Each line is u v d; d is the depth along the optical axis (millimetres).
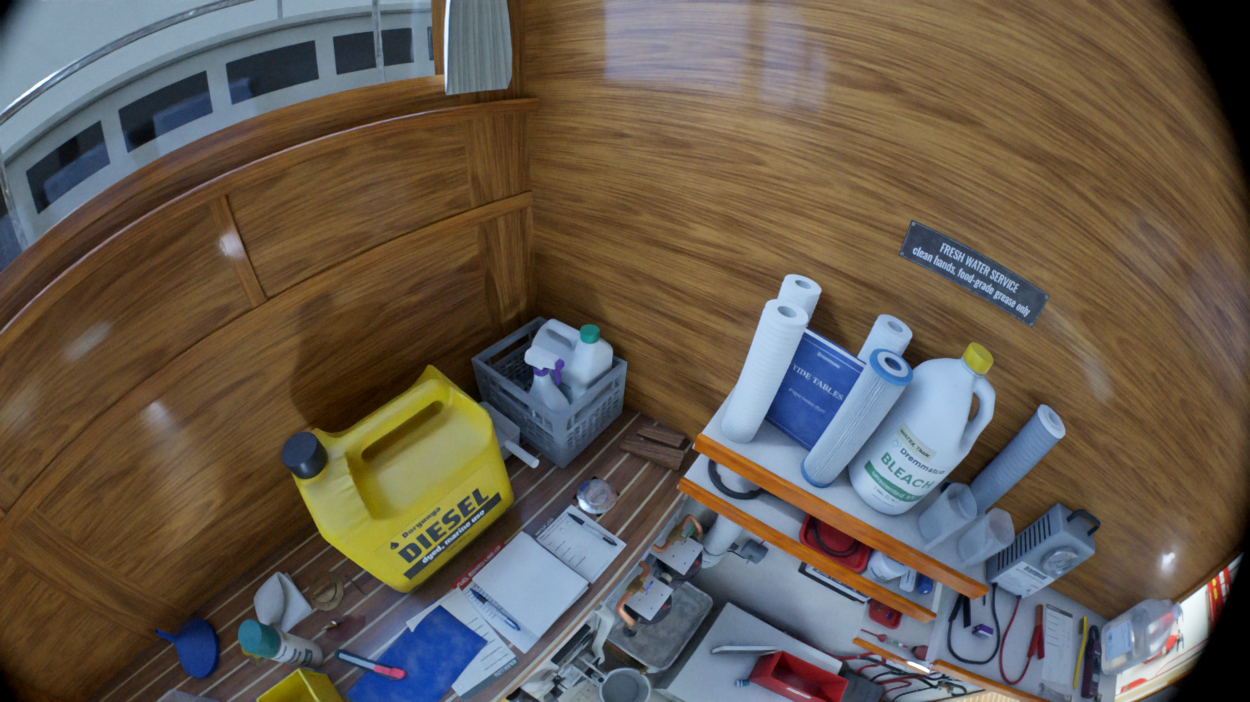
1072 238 211
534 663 538
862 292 499
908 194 379
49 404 155
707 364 793
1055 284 256
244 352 480
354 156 507
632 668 1131
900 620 640
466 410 637
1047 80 143
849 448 451
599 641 1029
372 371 731
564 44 585
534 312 1089
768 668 869
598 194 747
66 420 187
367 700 424
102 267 218
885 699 919
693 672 996
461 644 550
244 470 532
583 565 700
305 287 534
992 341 366
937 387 361
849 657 927
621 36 514
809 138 436
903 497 420
